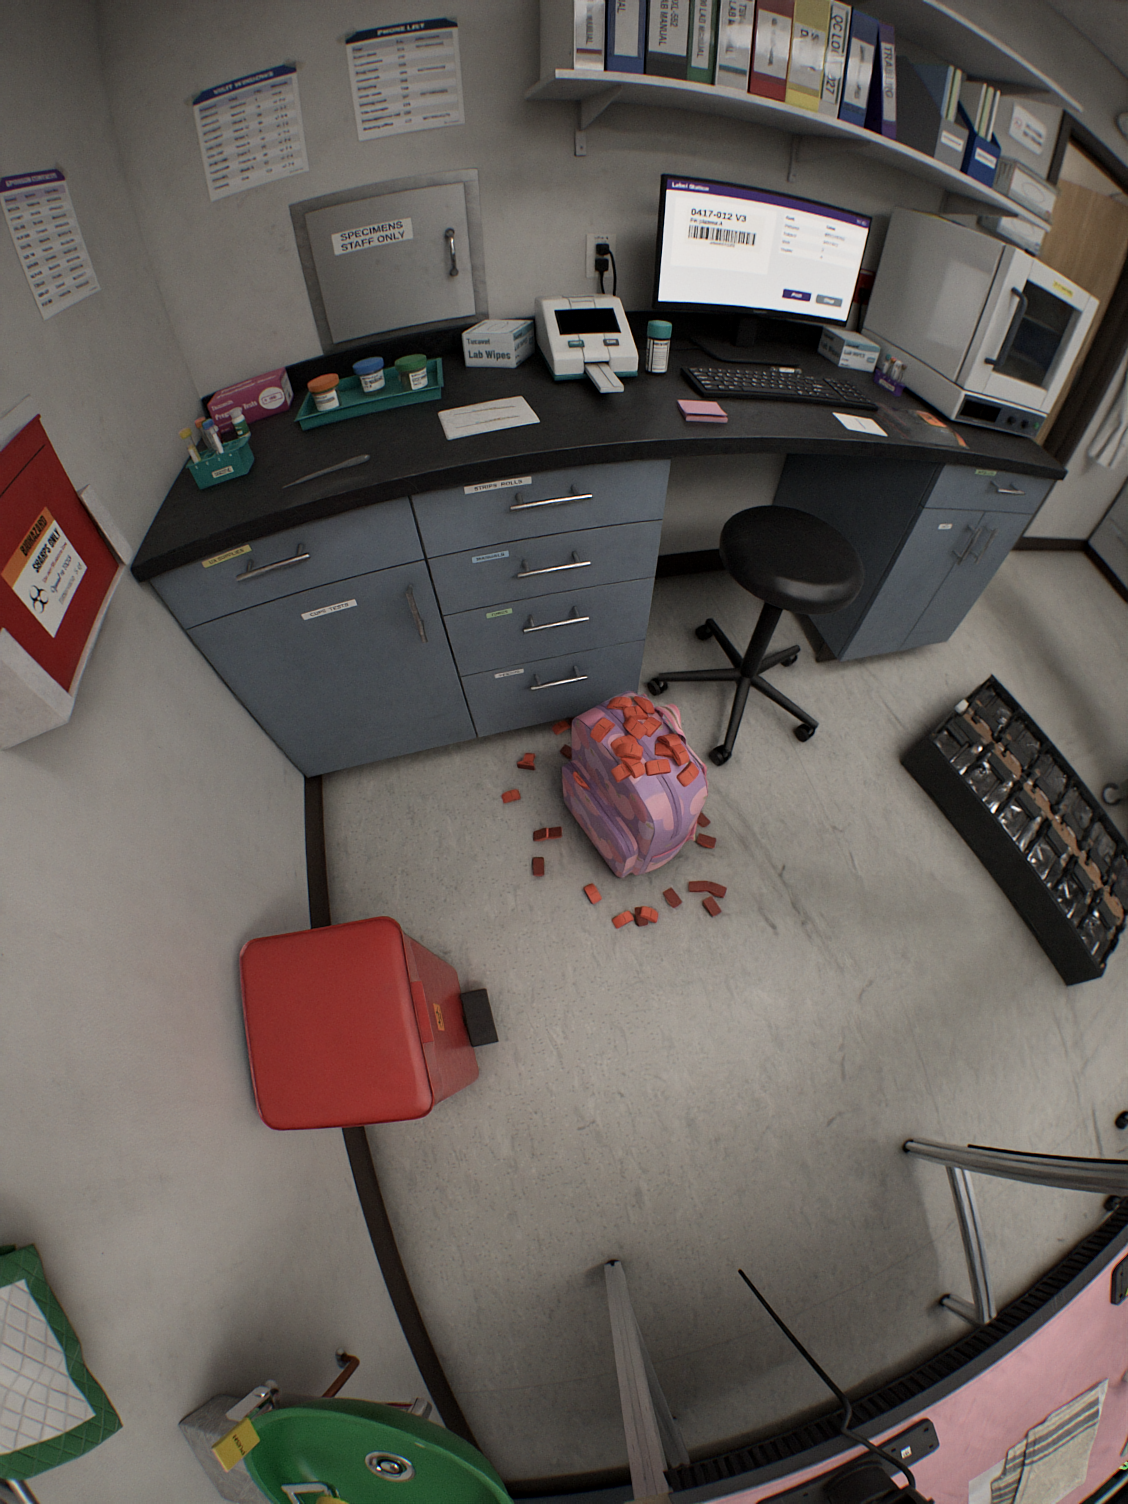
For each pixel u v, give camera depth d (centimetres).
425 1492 16.1
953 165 46.2
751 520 111.5
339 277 75.5
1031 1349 17.5
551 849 137.2
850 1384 58.3
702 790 105.0
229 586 78.0
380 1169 95.2
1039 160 45.4
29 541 32.3
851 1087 104.8
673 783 101.6
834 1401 55.7
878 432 84.2
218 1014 67.5
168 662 76.5
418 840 137.9
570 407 81.9
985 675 170.3
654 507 91.0
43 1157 23.9
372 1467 17.6
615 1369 68.5
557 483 81.8
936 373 88.8
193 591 75.6
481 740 153.5
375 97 42.0
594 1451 52.5
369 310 84.7
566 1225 90.3
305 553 74.8
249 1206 51.6
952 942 121.7
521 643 114.6
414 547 85.2
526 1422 58.2
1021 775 131.5
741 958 122.8
